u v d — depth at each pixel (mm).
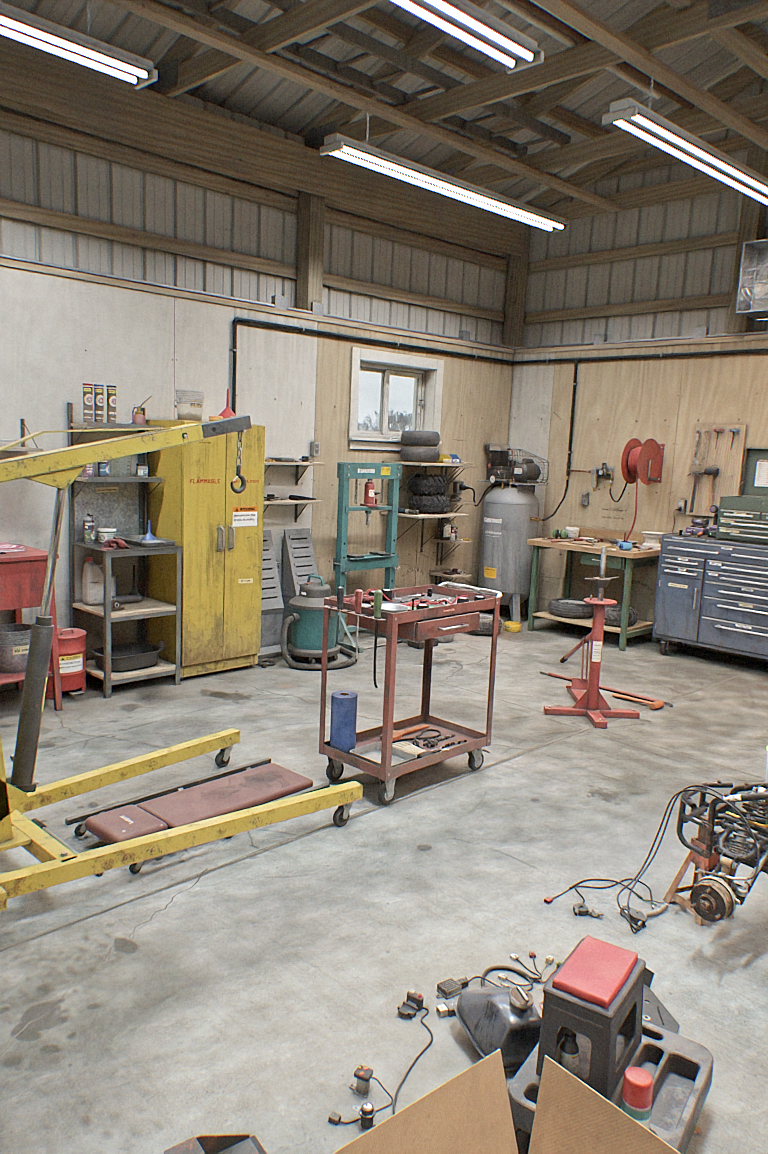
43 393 5156
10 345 4991
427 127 5686
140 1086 2146
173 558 5526
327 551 6899
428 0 3446
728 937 2912
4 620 5171
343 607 3857
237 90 5995
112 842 3201
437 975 2625
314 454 6612
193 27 4457
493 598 4120
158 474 5578
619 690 5743
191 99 5790
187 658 5567
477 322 8108
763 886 3266
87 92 5096
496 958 2725
